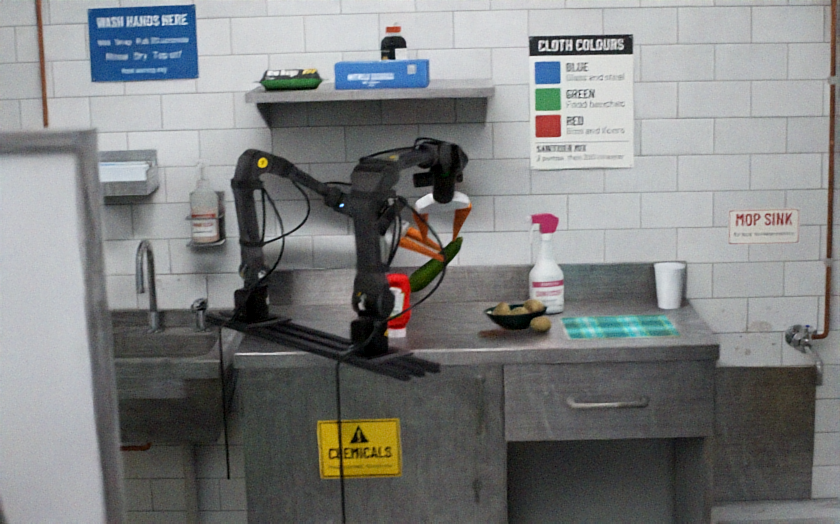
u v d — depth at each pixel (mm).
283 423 3474
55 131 2189
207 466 4050
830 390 3964
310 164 3876
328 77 3830
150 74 3832
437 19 3794
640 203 3875
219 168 3884
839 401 3969
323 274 3910
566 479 4015
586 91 3811
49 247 2255
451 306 3866
